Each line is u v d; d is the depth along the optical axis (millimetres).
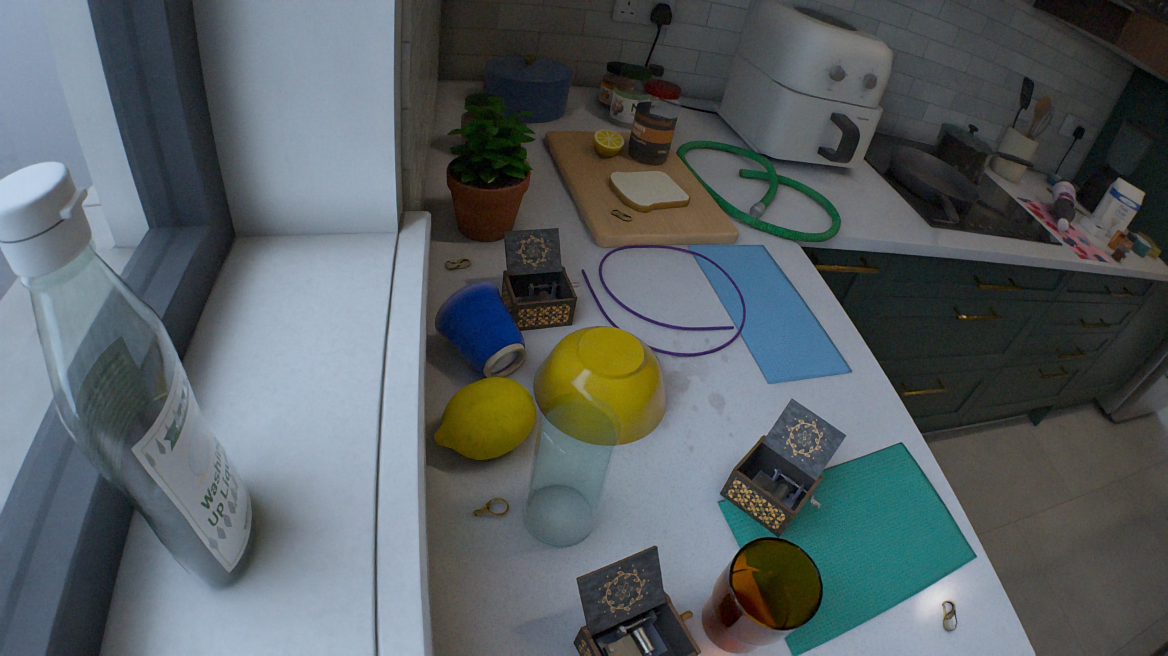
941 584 503
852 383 709
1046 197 1534
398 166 496
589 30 1230
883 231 1044
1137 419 2199
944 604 486
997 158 1544
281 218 474
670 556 503
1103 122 1618
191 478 215
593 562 489
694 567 498
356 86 407
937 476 611
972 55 1382
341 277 456
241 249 463
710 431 619
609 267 804
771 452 564
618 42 1262
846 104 1062
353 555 292
